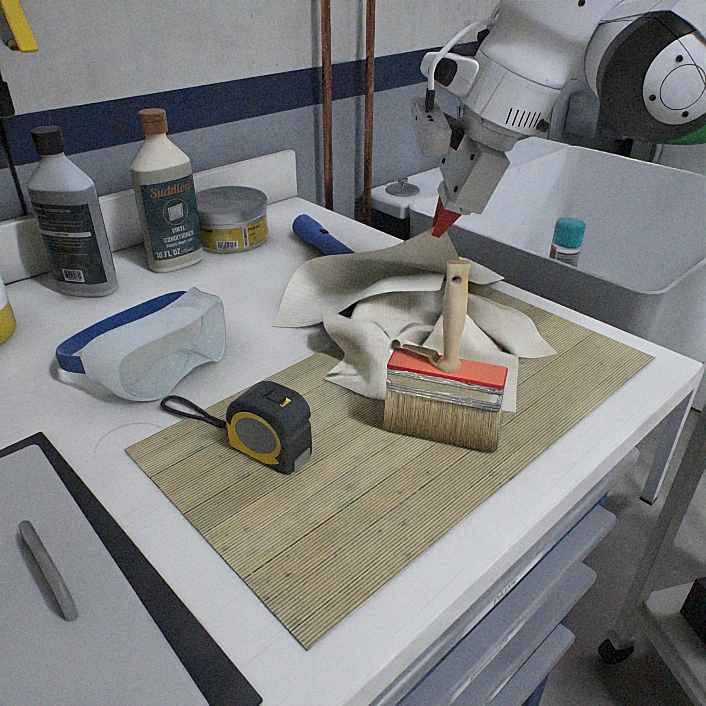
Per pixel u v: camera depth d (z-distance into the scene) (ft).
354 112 3.796
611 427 1.945
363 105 3.822
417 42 3.913
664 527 3.586
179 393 2.092
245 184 3.361
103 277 2.598
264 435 1.732
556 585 2.094
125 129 2.894
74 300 2.621
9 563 1.452
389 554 1.540
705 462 3.297
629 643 4.191
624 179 4.745
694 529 5.328
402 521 1.626
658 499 5.610
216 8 2.953
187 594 1.458
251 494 1.705
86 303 2.599
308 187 3.792
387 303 2.385
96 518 1.630
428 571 1.509
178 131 3.075
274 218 3.365
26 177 2.690
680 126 1.624
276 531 1.600
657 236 4.703
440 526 1.613
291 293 2.599
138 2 2.708
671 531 3.587
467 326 2.196
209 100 3.120
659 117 1.605
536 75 1.824
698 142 4.774
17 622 1.328
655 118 1.611
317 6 3.320
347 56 3.588
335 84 3.612
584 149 4.897
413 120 2.112
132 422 1.969
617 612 4.681
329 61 3.367
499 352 2.130
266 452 1.767
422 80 4.080
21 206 2.761
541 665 2.611
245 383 2.138
